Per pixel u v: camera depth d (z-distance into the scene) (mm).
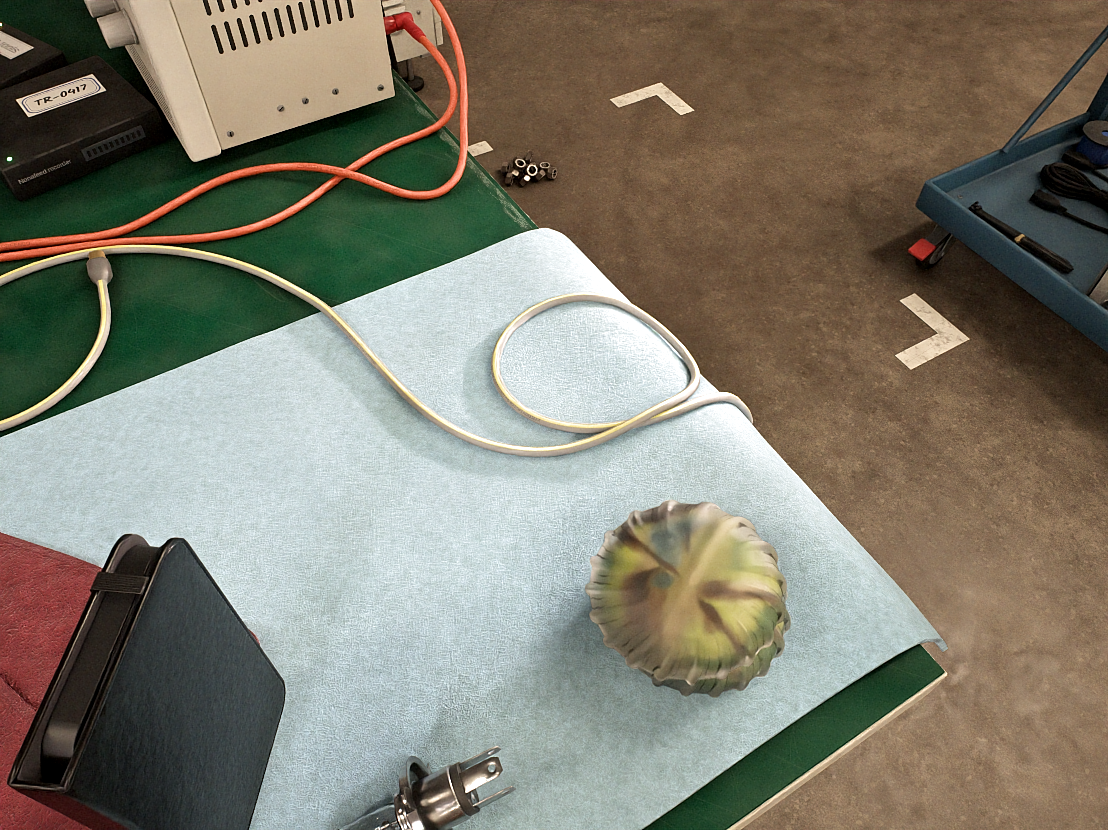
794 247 1733
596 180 1863
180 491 472
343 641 420
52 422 501
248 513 464
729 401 533
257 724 366
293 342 541
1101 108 1706
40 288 576
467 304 563
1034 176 1676
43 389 522
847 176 1878
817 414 1469
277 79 635
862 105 2049
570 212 1796
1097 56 2194
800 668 412
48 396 511
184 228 614
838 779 1101
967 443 1433
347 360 532
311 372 526
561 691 405
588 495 473
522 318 547
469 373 527
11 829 362
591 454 488
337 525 459
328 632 422
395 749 388
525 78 2111
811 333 1586
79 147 633
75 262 592
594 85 2094
